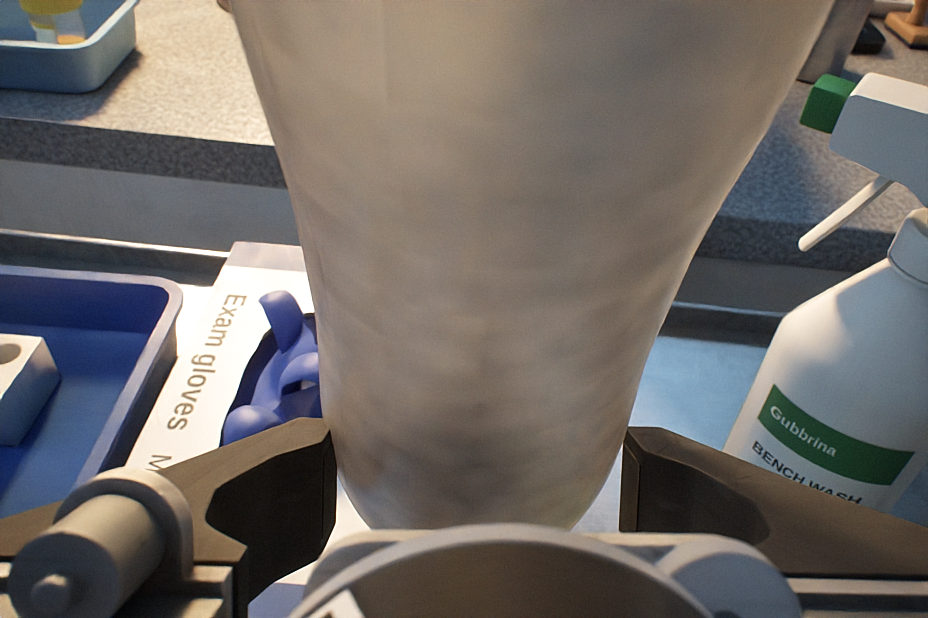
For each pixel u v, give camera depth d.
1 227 0.669
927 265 0.285
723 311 0.513
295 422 0.171
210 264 0.525
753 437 0.375
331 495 0.168
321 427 0.167
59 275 0.454
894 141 0.272
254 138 0.593
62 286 0.456
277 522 0.147
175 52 0.695
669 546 0.079
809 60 0.719
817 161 0.625
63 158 0.613
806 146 0.642
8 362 0.429
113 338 0.476
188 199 0.630
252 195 0.621
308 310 0.413
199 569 0.097
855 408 0.322
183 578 0.094
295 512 0.151
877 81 0.280
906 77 0.761
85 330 0.476
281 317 0.365
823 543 0.111
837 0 0.677
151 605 0.091
